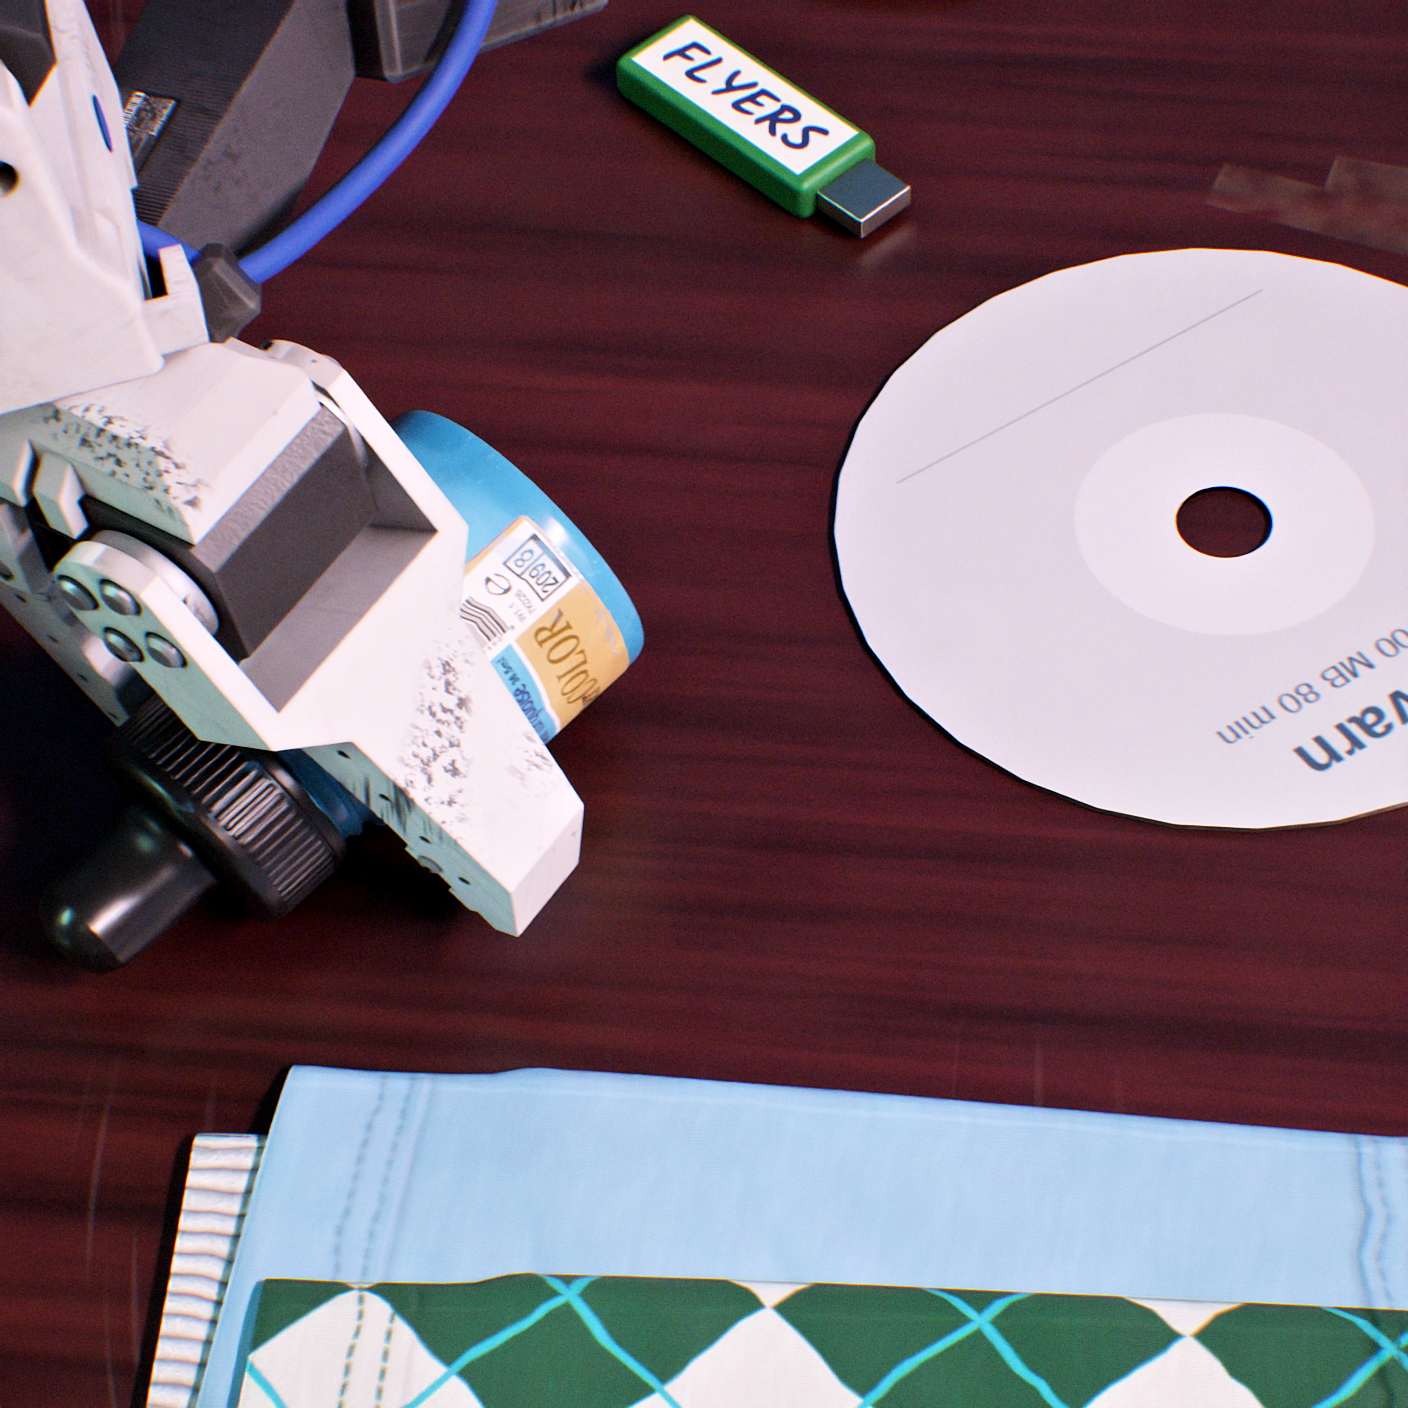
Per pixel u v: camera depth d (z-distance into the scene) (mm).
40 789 604
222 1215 555
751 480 637
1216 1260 543
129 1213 559
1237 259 661
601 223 672
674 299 661
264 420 511
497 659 566
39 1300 551
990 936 582
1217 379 645
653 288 663
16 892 593
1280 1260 543
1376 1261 542
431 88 521
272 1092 570
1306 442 636
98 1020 579
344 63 527
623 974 580
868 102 688
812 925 585
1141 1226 547
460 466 569
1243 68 690
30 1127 568
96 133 487
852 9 702
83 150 485
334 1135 560
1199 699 606
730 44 685
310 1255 549
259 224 524
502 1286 542
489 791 548
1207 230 667
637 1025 575
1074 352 649
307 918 588
